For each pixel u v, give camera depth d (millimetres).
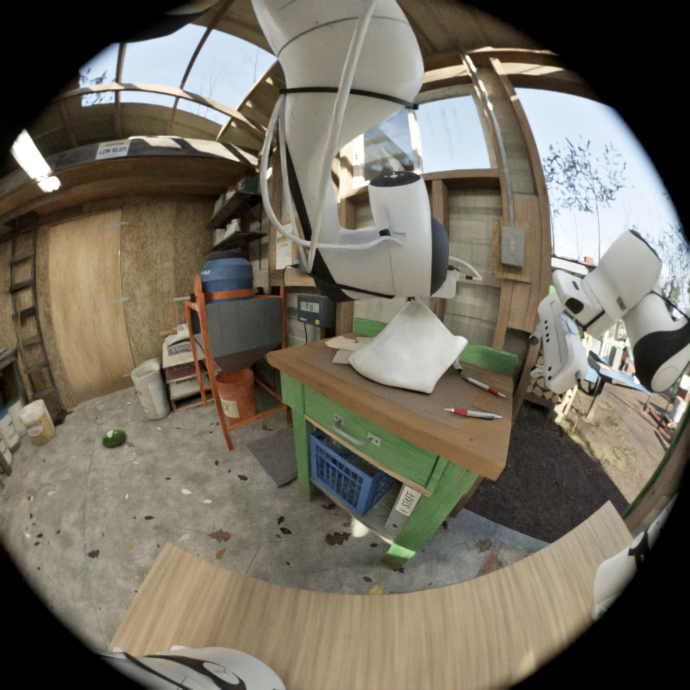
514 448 1125
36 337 716
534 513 593
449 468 327
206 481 966
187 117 756
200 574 173
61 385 1063
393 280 227
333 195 196
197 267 2044
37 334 723
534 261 402
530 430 1264
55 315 915
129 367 1724
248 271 1231
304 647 91
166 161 906
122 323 1575
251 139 1169
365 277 236
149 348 1872
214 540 643
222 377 1559
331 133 60
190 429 1374
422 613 127
